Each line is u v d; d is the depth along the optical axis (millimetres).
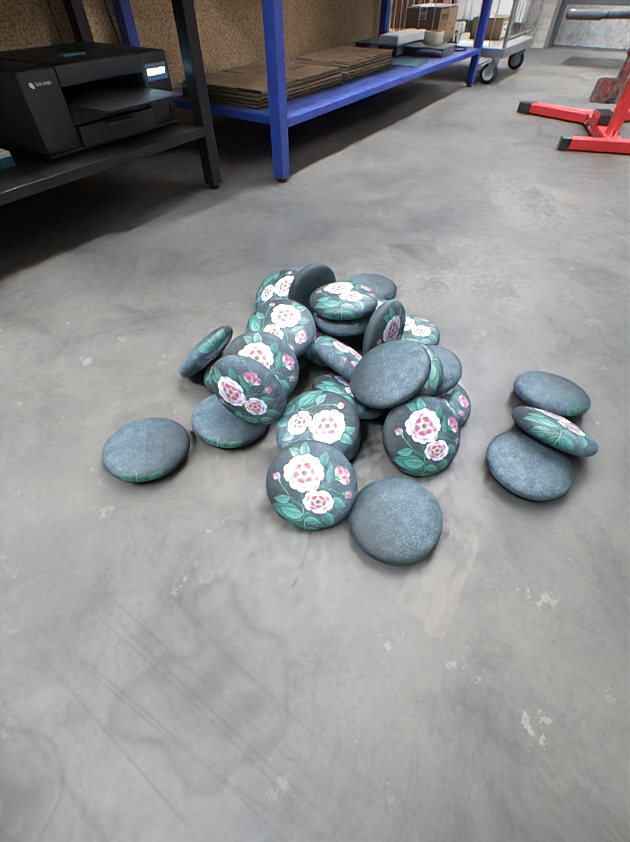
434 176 1383
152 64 1064
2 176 904
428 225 1124
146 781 360
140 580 478
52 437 622
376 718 390
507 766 366
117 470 544
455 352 756
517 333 795
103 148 1040
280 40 1091
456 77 2589
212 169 1259
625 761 368
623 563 490
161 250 1029
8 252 1024
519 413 581
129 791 356
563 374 715
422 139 1676
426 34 2067
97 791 356
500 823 342
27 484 566
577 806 349
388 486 522
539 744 376
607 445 610
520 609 455
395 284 918
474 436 622
